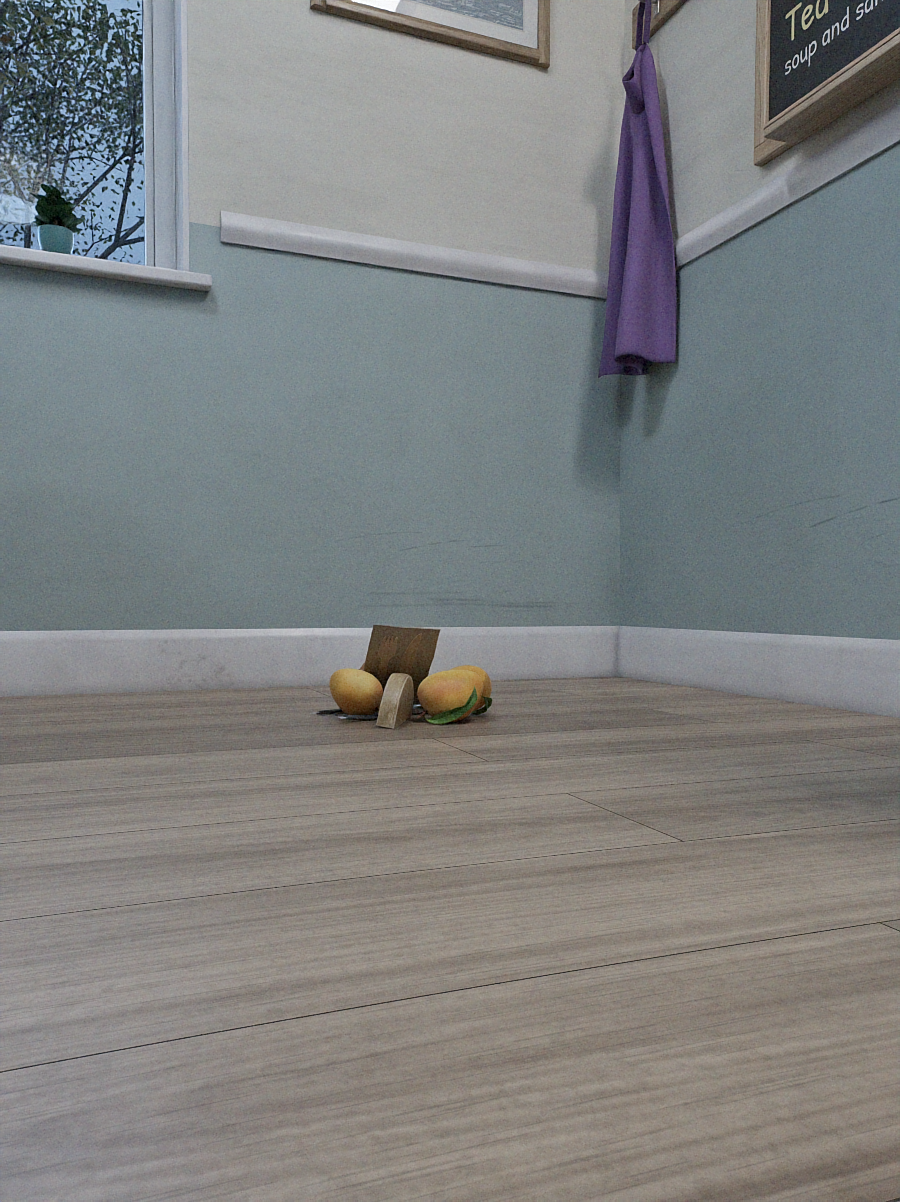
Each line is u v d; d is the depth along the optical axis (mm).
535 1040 375
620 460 2196
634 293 1958
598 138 2174
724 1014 400
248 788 868
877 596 1482
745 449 1779
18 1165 296
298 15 1910
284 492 1895
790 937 492
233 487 1856
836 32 1563
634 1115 322
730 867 618
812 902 549
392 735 1209
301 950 469
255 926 503
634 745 1134
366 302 1962
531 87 2109
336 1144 305
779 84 1687
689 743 1153
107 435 1768
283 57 1898
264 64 1883
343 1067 353
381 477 1973
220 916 519
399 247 1971
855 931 502
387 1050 366
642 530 2107
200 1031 383
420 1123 316
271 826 723
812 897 558
